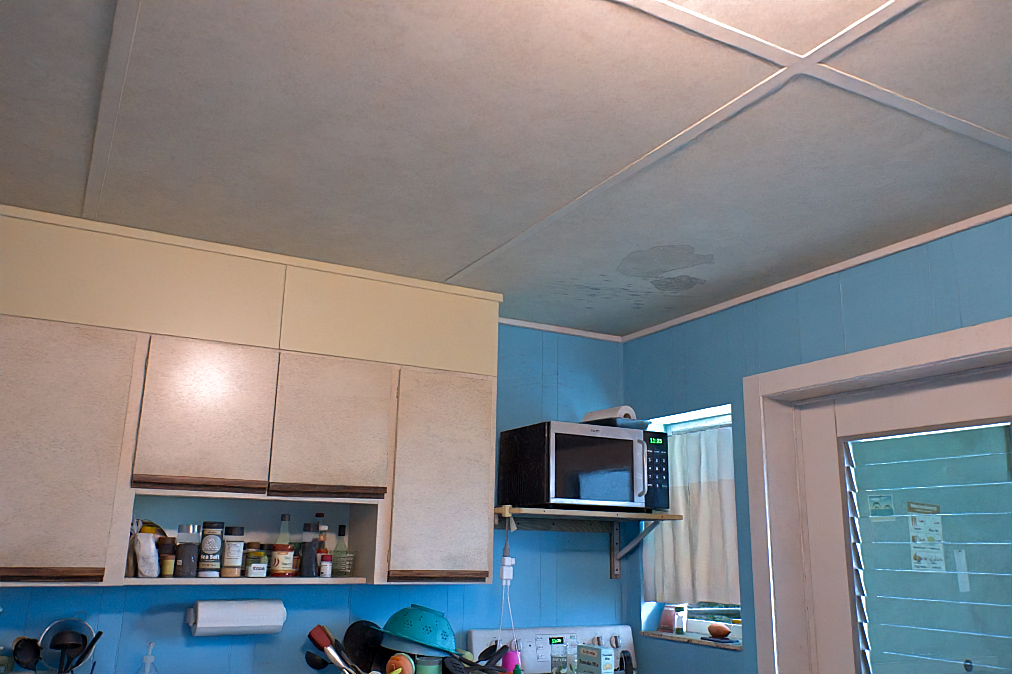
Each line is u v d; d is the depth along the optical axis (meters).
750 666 3.014
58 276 2.570
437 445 3.040
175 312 2.713
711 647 3.194
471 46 1.688
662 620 3.541
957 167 2.174
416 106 1.921
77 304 2.579
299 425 2.813
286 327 2.878
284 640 2.960
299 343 2.888
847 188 2.309
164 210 2.552
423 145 2.107
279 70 1.788
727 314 3.360
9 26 1.657
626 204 2.441
